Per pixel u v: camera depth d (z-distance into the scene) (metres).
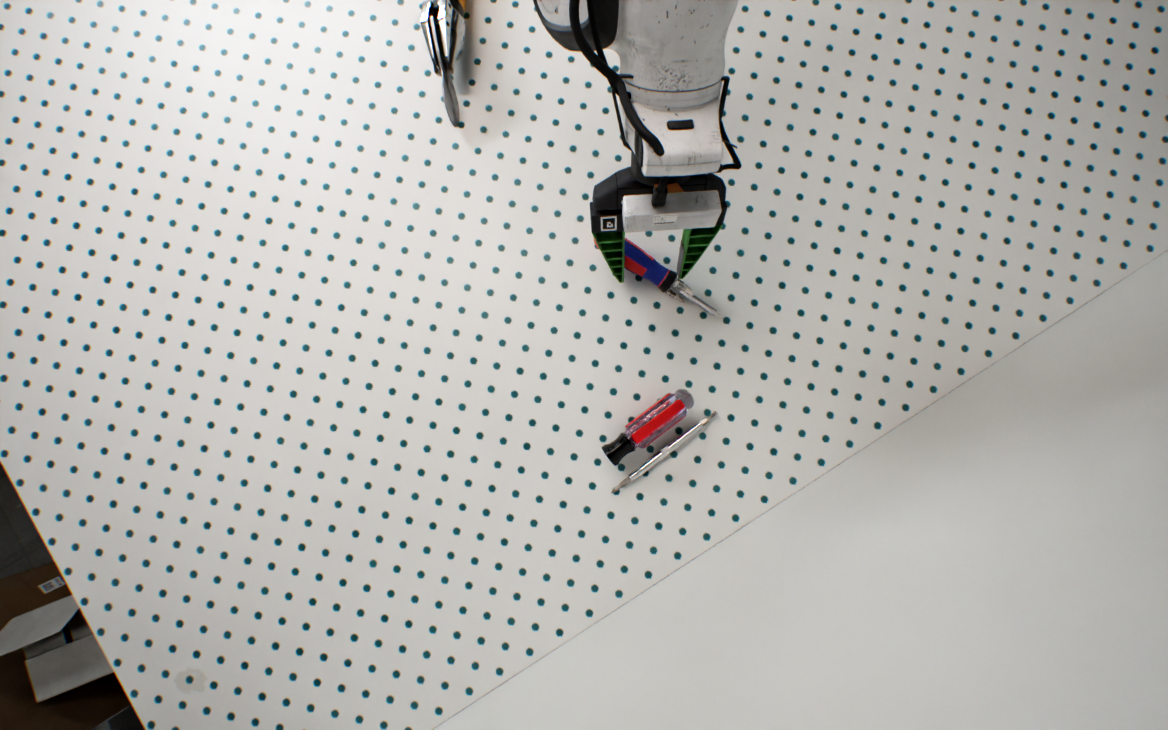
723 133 0.357
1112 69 0.545
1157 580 0.211
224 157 0.538
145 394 0.518
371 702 0.494
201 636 0.499
